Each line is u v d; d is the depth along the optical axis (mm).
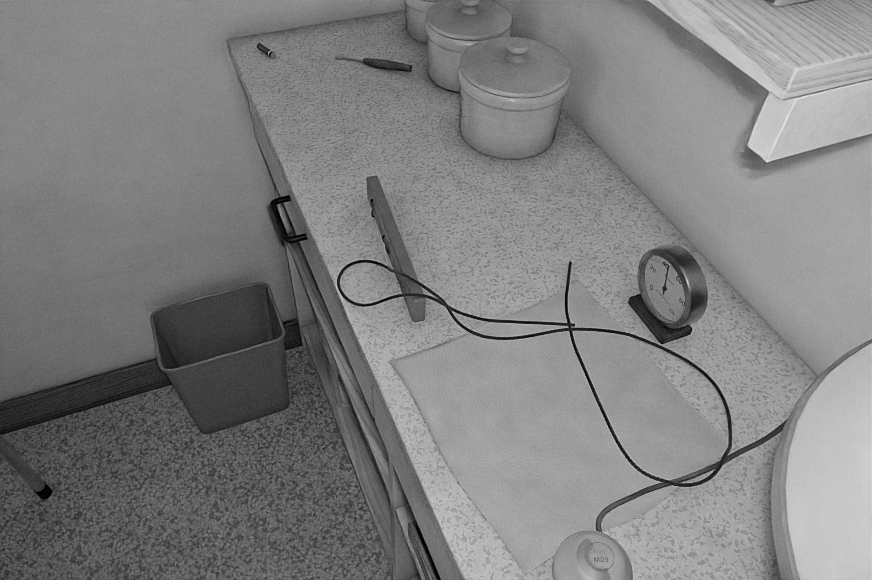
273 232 1584
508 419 716
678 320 756
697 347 788
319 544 1517
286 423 1719
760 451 700
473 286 842
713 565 620
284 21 1252
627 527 642
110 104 1233
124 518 1544
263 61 1183
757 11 386
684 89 842
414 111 1093
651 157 937
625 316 817
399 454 816
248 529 1535
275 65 1175
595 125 1041
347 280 844
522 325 801
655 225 926
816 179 700
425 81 1154
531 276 856
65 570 1465
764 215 778
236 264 1607
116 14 1134
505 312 816
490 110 958
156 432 1692
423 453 688
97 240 1417
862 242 671
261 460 1649
